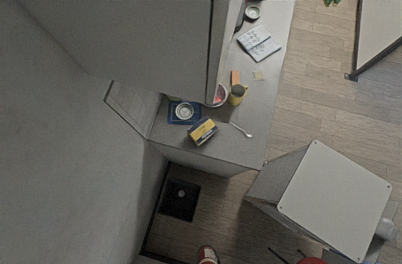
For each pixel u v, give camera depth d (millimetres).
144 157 1072
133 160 923
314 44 2219
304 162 1007
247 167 989
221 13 218
